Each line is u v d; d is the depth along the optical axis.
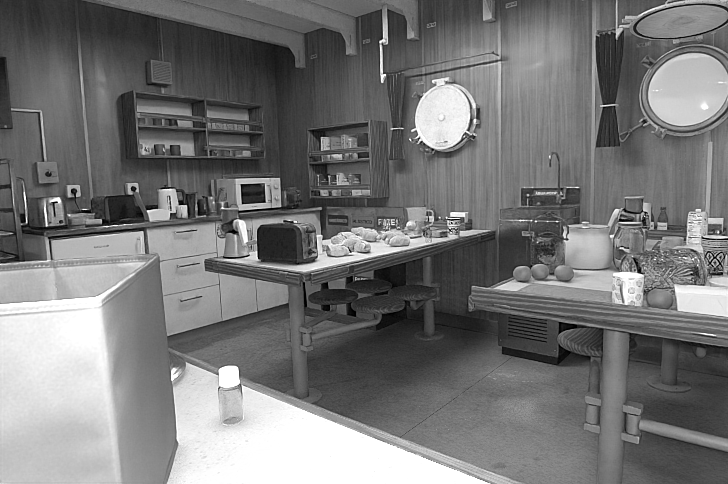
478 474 0.608
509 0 3.131
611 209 2.887
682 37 2.449
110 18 3.461
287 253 2.239
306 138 4.469
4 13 2.964
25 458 0.407
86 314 0.406
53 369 0.403
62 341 0.403
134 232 3.119
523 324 2.945
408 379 2.752
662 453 1.913
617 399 1.515
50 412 0.406
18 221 2.617
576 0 2.872
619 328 1.259
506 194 3.301
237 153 4.229
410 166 3.775
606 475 1.556
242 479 0.612
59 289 0.643
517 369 2.835
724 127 2.483
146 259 0.664
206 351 3.319
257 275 2.198
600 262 1.864
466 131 3.350
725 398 2.349
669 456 1.890
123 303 0.469
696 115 2.516
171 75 3.763
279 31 4.126
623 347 1.494
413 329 3.668
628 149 2.790
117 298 0.452
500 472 1.844
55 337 0.402
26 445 0.405
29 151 3.122
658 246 2.276
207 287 3.557
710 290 1.191
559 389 2.546
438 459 0.645
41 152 3.177
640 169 2.762
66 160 3.297
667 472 1.788
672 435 1.436
